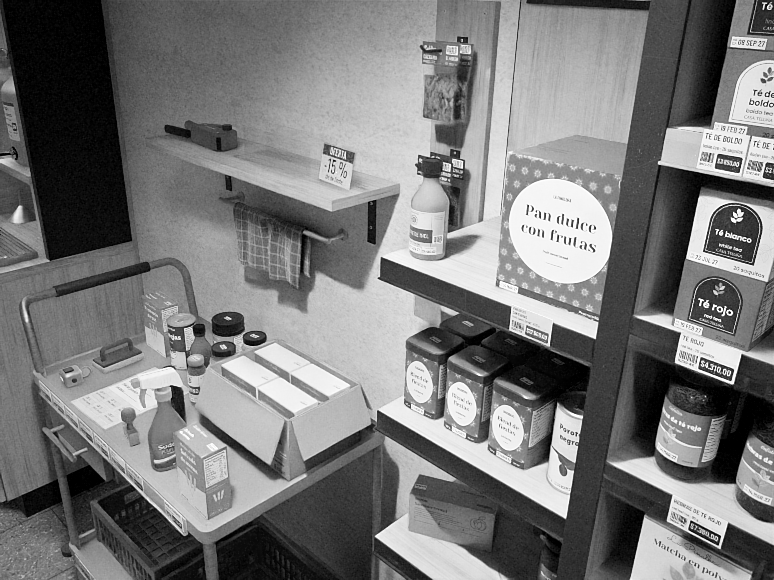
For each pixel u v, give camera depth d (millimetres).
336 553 2089
